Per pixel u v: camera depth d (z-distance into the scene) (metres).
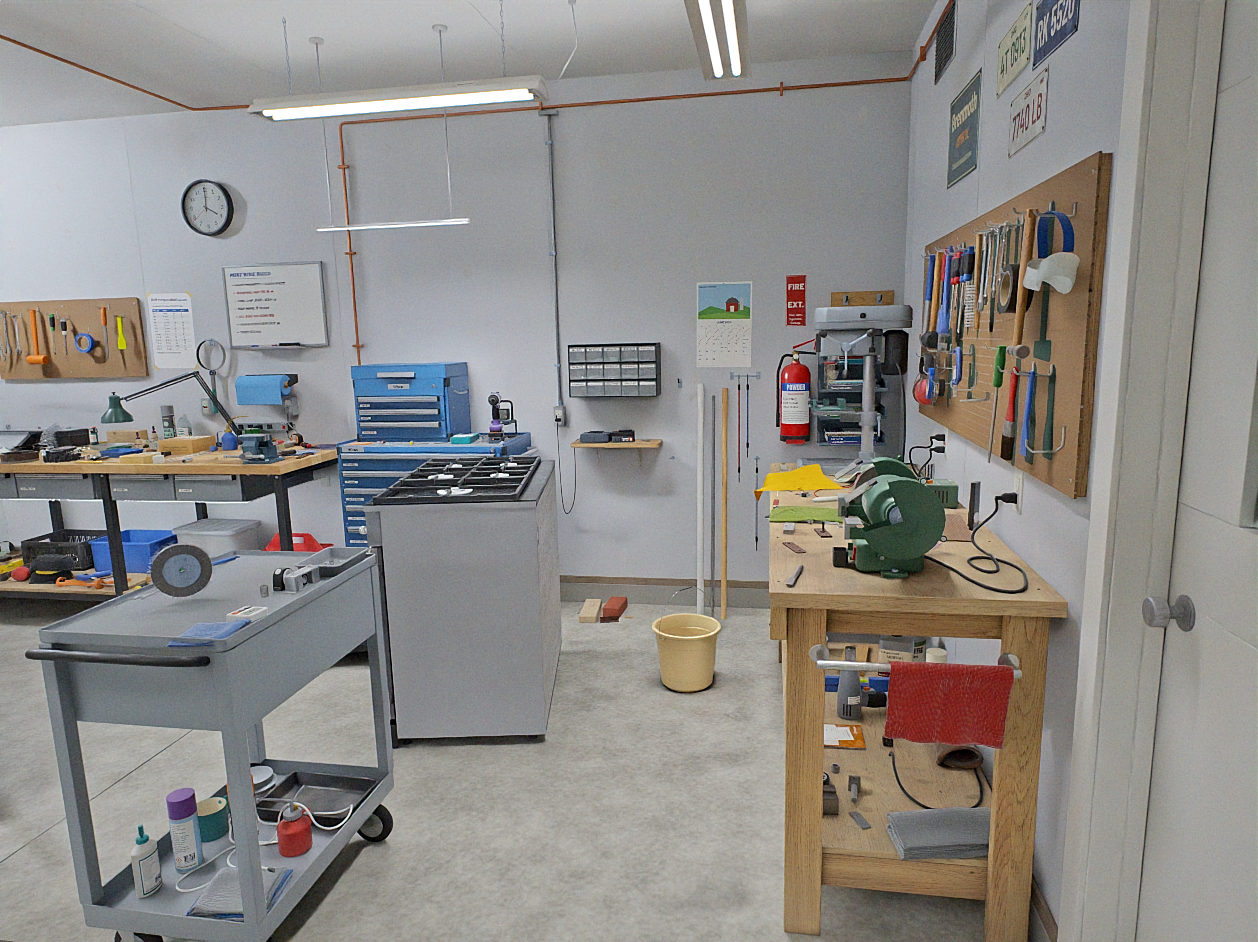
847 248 3.933
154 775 2.794
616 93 3.998
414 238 4.313
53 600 4.762
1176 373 1.424
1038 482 1.937
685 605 4.387
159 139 4.473
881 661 2.860
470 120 4.149
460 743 2.961
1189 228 1.381
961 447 2.718
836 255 3.948
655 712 3.164
